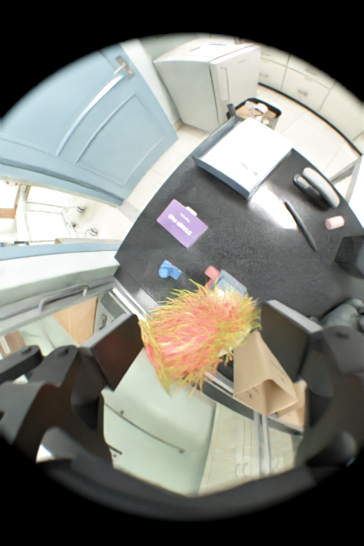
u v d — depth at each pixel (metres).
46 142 0.318
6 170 0.223
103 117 0.448
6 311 0.110
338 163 0.676
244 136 0.229
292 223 0.264
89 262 0.311
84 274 0.291
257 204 0.278
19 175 0.323
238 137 0.233
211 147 0.261
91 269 0.304
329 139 0.612
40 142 0.287
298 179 0.228
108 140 0.642
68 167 0.582
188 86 0.437
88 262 0.308
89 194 0.944
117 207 1.405
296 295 0.291
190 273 0.350
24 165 0.313
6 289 0.108
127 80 0.273
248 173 0.253
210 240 0.322
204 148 0.252
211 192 0.299
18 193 1.717
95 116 0.405
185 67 0.254
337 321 0.211
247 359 0.263
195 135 1.032
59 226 1.773
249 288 0.320
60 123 0.287
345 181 0.708
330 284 0.259
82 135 0.465
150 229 0.354
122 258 0.394
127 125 0.625
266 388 0.267
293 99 0.538
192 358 0.055
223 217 0.304
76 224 1.635
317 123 0.587
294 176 0.232
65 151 0.469
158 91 0.516
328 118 0.438
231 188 0.285
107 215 1.460
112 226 1.466
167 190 0.323
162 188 0.325
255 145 0.229
